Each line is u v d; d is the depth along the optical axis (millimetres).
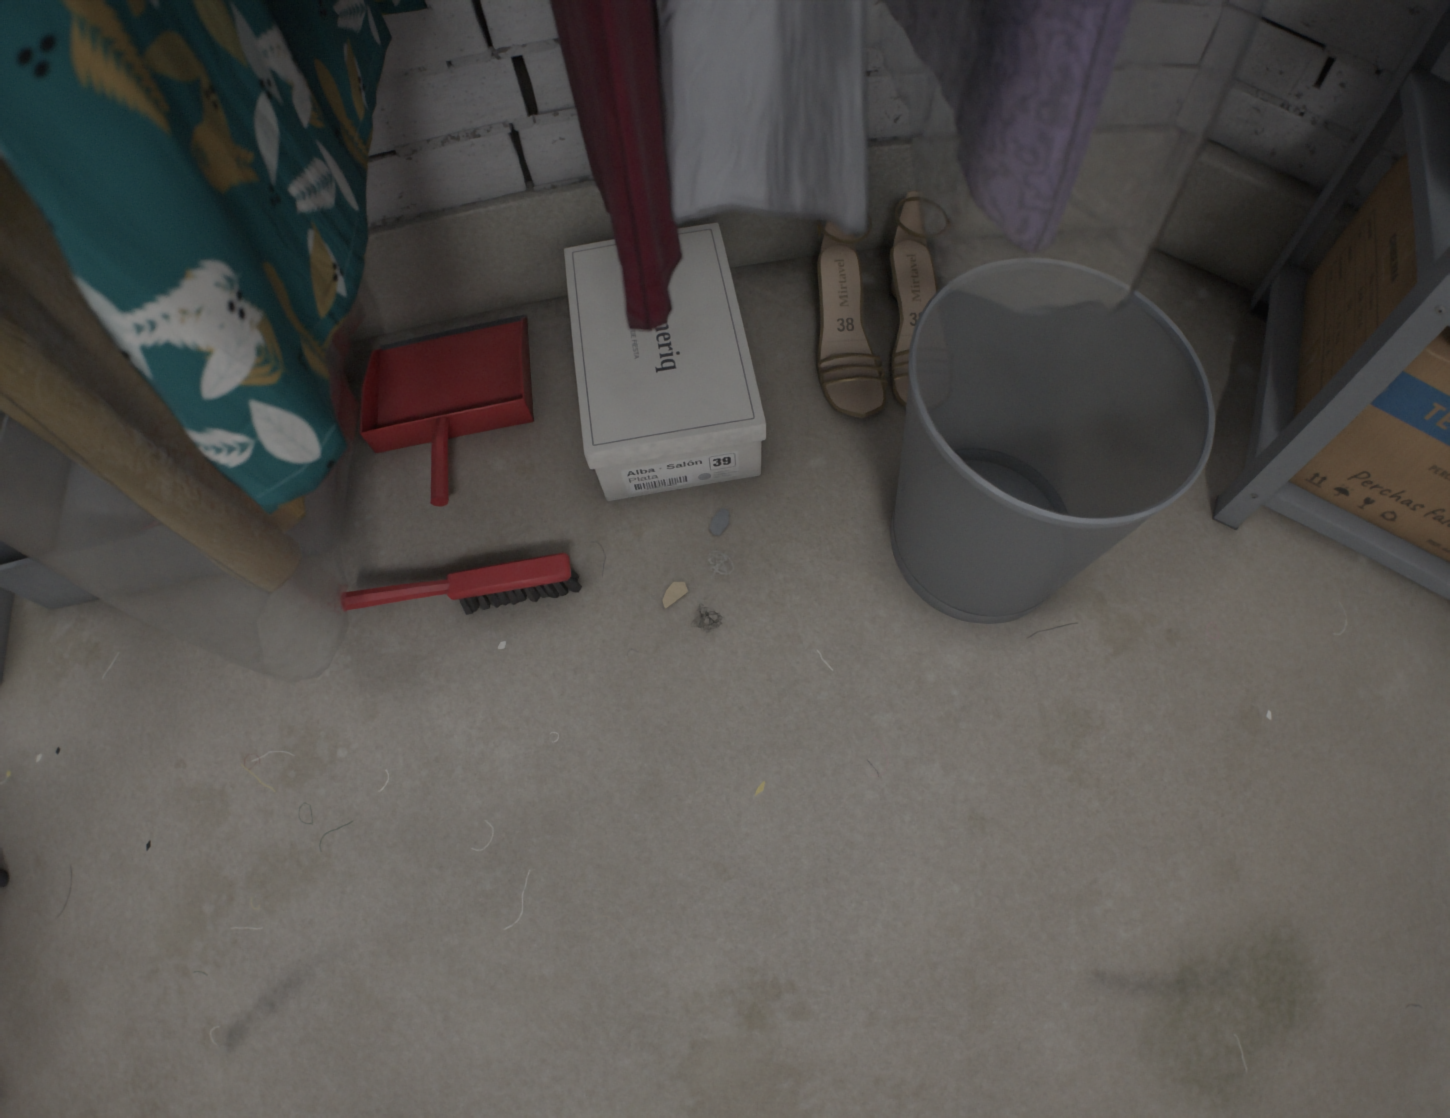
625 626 1000
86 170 280
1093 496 918
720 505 1051
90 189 286
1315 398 775
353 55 582
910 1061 795
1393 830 829
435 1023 838
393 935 877
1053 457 969
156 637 1036
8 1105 793
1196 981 795
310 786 947
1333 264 922
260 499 481
